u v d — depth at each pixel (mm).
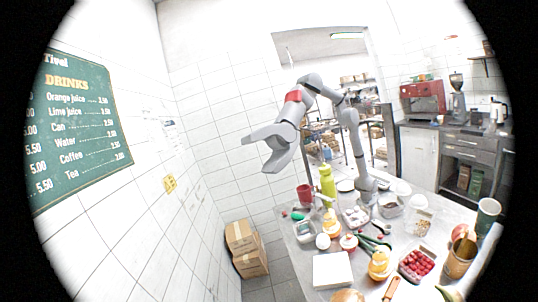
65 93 269
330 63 5672
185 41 1242
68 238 199
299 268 505
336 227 572
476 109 853
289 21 1354
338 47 4601
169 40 1208
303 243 613
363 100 5635
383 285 324
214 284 858
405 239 432
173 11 1140
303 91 448
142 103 784
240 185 1602
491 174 837
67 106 280
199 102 1389
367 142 3956
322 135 4163
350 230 597
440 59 1166
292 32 1454
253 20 1302
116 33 540
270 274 1341
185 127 1410
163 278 492
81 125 340
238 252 1297
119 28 562
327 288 391
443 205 458
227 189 1589
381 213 610
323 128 2846
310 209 838
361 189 739
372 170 984
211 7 1203
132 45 709
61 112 256
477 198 817
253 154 1563
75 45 283
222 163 1532
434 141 1258
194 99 1375
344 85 5934
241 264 1275
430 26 1071
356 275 398
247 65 1392
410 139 1600
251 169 1589
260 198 1663
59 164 235
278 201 1703
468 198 898
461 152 931
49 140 208
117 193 454
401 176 1980
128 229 443
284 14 1330
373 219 587
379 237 480
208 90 1381
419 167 1547
